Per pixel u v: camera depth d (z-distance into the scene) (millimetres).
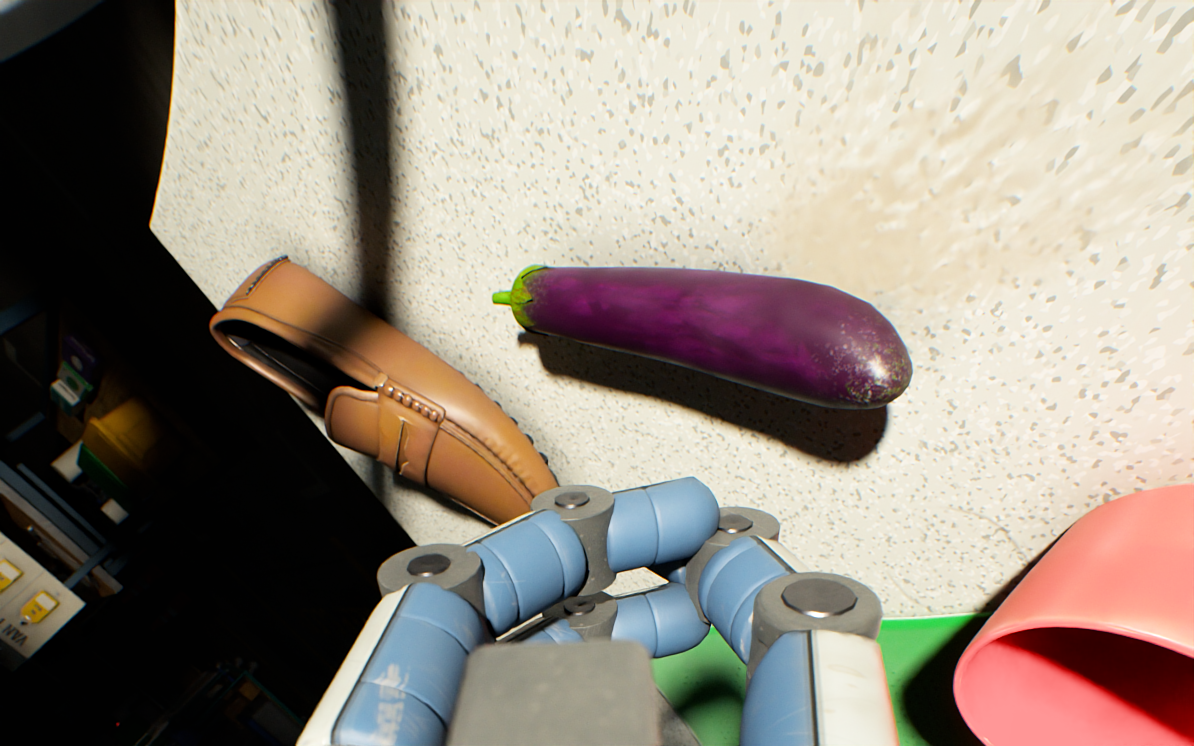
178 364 2947
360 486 2846
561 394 471
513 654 55
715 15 275
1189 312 263
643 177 325
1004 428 318
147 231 2307
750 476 431
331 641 5025
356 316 499
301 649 5794
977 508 357
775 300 300
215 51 431
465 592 120
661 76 294
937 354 310
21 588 2633
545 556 131
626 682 51
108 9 1771
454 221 408
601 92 311
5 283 3404
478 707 51
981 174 261
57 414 3934
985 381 307
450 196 396
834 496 405
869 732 98
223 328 522
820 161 282
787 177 292
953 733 496
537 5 307
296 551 3943
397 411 492
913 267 289
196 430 3412
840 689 104
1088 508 323
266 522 3861
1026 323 283
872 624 118
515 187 368
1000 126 254
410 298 482
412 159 392
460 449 504
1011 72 247
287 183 465
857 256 297
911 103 260
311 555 3846
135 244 2413
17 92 2232
